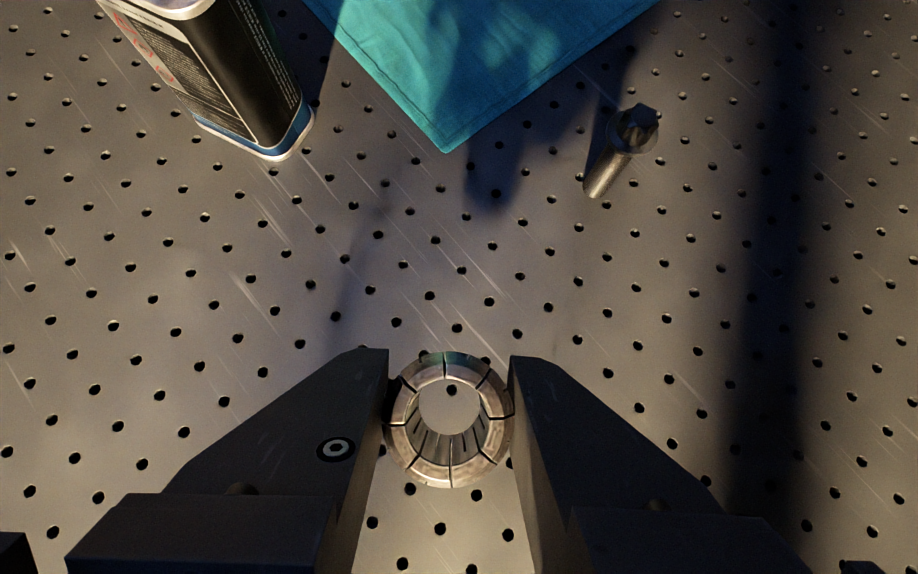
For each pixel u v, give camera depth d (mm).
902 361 254
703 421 241
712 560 65
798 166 286
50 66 286
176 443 229
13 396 233
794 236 273
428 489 228
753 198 278
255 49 209
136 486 224
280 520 67
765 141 290
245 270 255
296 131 270
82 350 240
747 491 233
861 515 232
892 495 235
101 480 224
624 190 277
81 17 297
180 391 236
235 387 238
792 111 297
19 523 217
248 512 68
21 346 240
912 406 250
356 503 94
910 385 251
